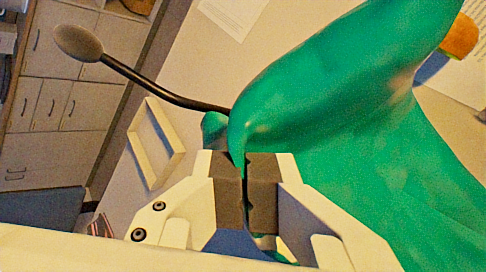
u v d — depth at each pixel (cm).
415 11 7.0
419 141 13.7
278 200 7.3
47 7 150.9
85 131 213.8
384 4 7.5
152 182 56.5
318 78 8.0
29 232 5.3
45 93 178.7
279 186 7.1
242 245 39.6
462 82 24.1
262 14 42.2
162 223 6.1
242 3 45.6
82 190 133.9
